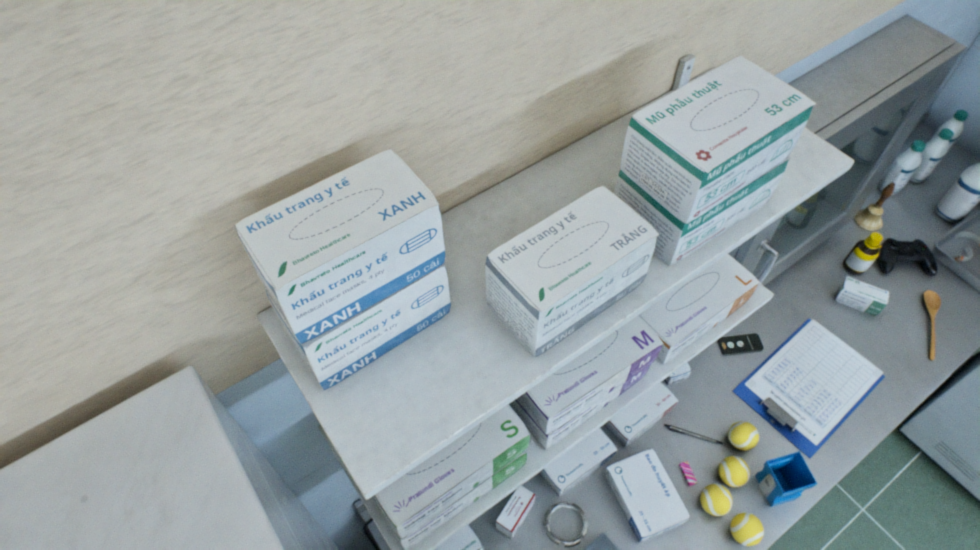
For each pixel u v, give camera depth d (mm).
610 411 1122
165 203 642
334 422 741
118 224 626
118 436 704
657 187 793
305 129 685
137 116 566
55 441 701
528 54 814
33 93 502
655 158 770
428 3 671
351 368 764
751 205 885
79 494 667
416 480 923
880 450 2440
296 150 697
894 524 2279
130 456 690
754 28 1108
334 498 1372
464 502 997
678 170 747
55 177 557
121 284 675
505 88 831
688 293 1183
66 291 640
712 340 1202
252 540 637
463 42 736
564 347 792
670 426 1573
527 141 935
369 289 685
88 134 550
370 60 676
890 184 1829
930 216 1957
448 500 940
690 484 1486
